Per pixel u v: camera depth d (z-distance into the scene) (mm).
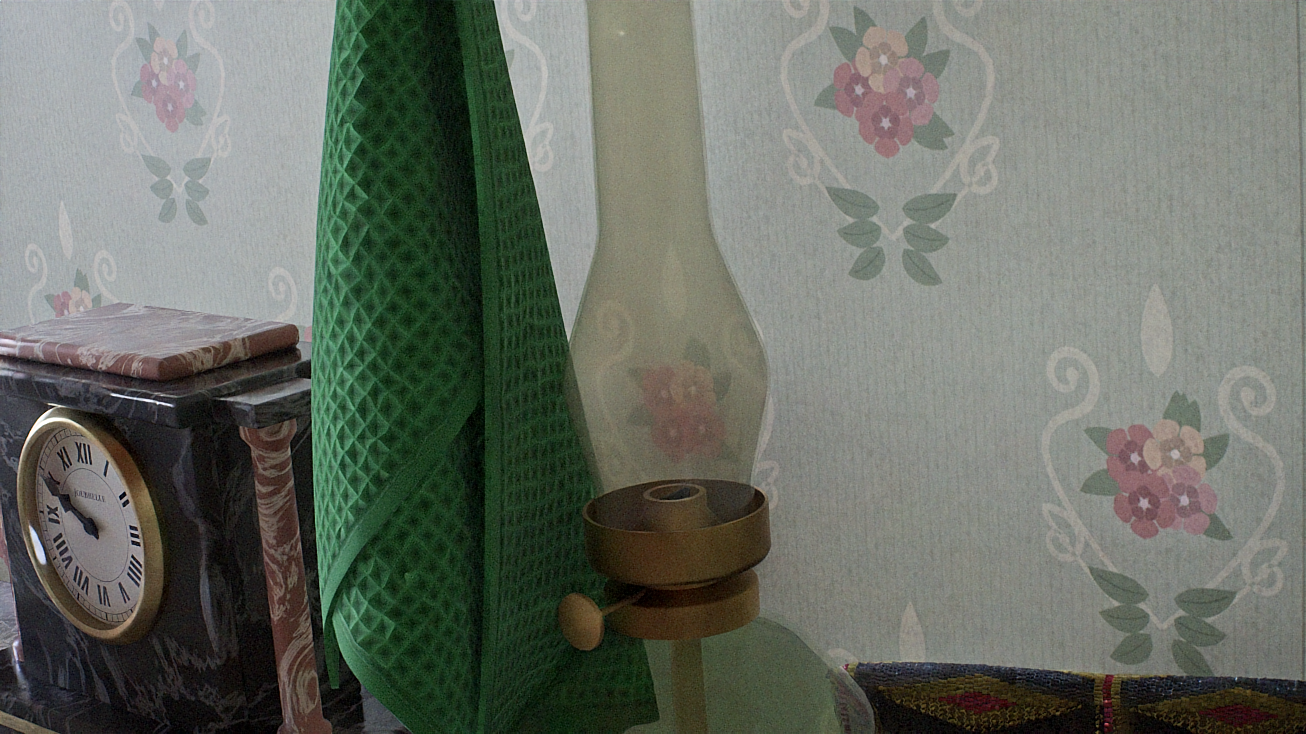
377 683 700
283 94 1242
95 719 1140
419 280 696
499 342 704
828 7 977
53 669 1190
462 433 716
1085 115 902
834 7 975
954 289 965
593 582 781
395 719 1113
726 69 1024
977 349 964
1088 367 928
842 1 971
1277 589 890
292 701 1075
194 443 1054
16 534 1185
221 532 1071
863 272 997
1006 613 985
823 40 983
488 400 701
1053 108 911
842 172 992
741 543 709
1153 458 916
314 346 724
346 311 703
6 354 1147
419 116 701
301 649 1070
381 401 698
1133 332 910
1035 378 947
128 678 1139
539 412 735
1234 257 871
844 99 982
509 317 710
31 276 1461
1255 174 856
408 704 700
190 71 1296
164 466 1073
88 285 1417
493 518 708
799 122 1002
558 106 1101
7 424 1166
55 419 1113
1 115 1445
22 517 1156
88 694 1171
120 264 1387
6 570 1570
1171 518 917
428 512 704
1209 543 907
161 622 1106
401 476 697
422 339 696
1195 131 870
